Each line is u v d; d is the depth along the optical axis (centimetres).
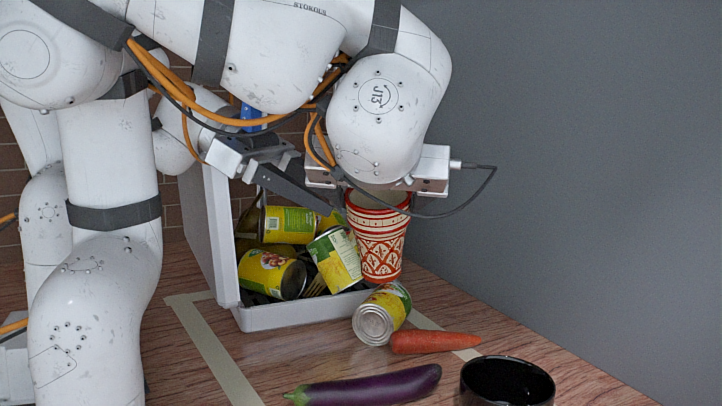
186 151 74.9
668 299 82.9
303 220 116.4
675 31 78.9
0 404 73.0
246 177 70.3
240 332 100.0
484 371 79.6
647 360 86.6
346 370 90.0
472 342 97.1
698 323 79.5
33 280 73.7
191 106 44.5
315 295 106.9
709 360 78.6
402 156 44.1
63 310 42.3
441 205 126.0
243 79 41.0
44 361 43.0
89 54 39.6
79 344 42.7
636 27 83.7
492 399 80.2
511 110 106.0
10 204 146.4
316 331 101.7
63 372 43.1
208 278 101.8
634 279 87.3
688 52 77.6
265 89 41.3
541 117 100.1
